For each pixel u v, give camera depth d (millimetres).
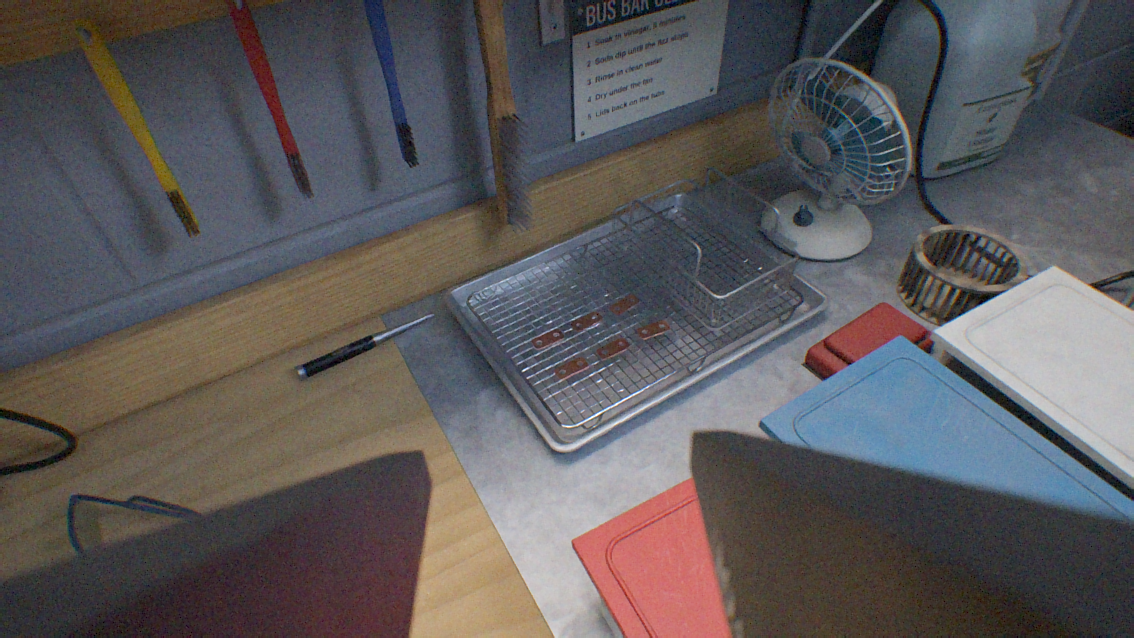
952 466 454
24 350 582
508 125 621
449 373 667
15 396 580
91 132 508
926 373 512
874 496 55
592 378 648
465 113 658
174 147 544
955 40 746
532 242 780
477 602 502
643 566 416
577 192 768
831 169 697
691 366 653
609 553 422
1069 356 517
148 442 626
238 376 680
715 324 661
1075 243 755
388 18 566
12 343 574
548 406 603
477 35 615
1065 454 456
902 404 493
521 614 494
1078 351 520
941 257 723
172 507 534
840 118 713
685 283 738
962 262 743
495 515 553
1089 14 1148
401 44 585
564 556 524
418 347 695
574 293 708
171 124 532
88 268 567
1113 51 1281
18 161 495
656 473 573
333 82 576
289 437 621
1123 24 1232
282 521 63
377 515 91
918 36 784
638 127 784
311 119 586
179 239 591
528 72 666
